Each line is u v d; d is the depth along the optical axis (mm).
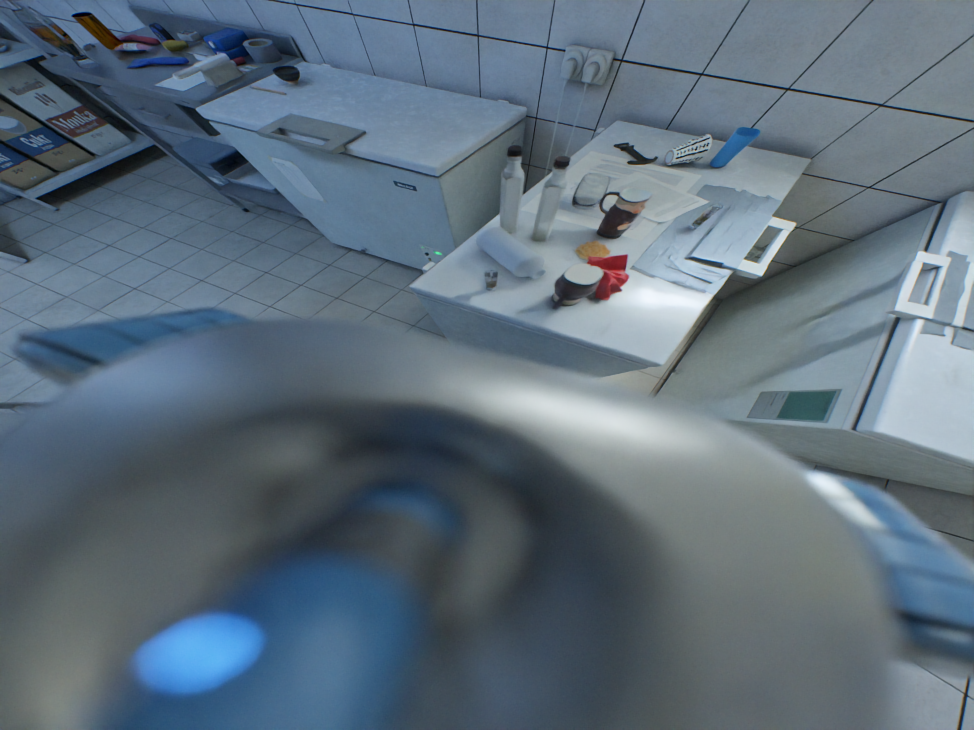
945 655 103
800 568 61
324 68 1019
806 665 52
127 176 2009
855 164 798
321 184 1106
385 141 852
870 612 61
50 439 68
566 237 688
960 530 700
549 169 1160
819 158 813
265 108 921
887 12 552
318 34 960
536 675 57
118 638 57
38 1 1231
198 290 1623
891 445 550
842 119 719
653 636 53
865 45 598
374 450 86
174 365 81
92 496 60
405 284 1639
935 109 650
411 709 58
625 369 681
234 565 72
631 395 107
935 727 551
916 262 650
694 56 701
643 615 55
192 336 97
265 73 1013
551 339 652
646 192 573
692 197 739
